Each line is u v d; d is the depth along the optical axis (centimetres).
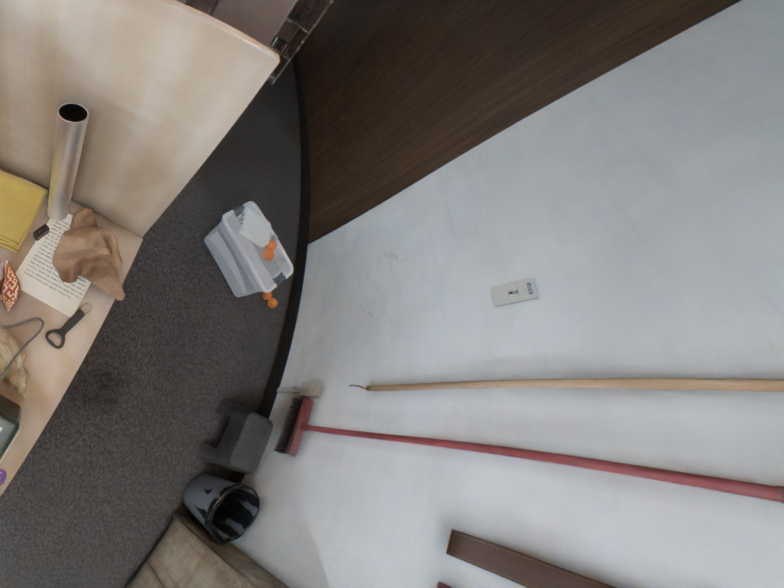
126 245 55.8
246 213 130.6
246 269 130.3
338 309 102.8
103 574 101.7
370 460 51.9
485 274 33.3
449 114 49.2
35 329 50.8
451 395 34.6
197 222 161.0
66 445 124.8
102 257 52.3
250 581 50.3
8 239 55.0
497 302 28.1
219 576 60.5
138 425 127.4
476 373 29.4
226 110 25.3
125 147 38.9
